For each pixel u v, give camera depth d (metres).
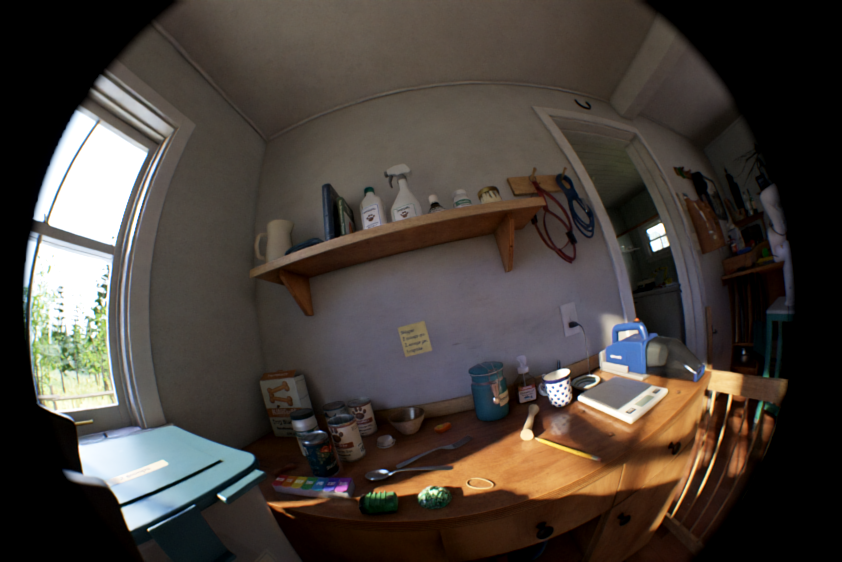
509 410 0.555
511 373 0.671
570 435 0.338
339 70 0.633
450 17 0.384
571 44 0.374
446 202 0.749
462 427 0.550
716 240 0.418
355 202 0.790
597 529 0.201
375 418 0.691
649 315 1.884
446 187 0.755
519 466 0.311
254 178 0.835
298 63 0.516
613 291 0.643
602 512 0.197
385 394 0.711
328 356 0.745
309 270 0.701
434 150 0.777
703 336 0.510
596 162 1.407
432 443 0.497
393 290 0.740
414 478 0.359
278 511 0.263
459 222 0.584
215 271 0.595
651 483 0.178
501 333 0.687
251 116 0.702
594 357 0.619
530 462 0.311
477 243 0.723
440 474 0.357
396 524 0.237
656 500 0.156
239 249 0.734
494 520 0.234
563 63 0.535
